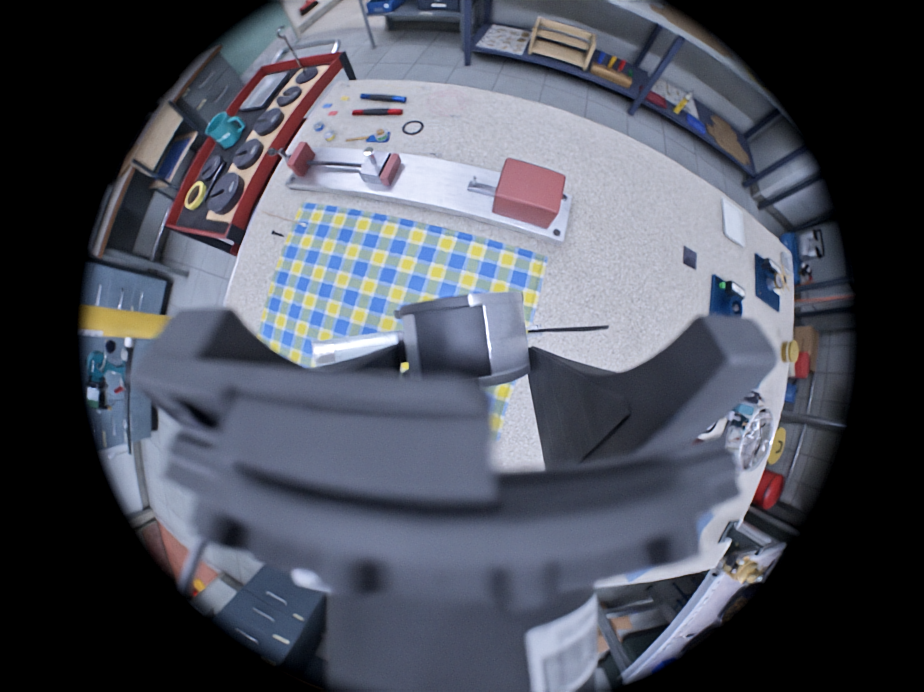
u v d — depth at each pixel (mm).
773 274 443
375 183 465
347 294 476
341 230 482
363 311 475
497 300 112
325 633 1108
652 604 1003
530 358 142
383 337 166
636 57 1159
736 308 444
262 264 479
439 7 1001
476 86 1351
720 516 456
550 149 494
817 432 840
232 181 454
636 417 54
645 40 973
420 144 493
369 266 479
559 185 397
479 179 466
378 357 111
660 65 853
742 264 488
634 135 1345
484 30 1219
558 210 395
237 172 486
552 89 1356
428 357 114
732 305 450
